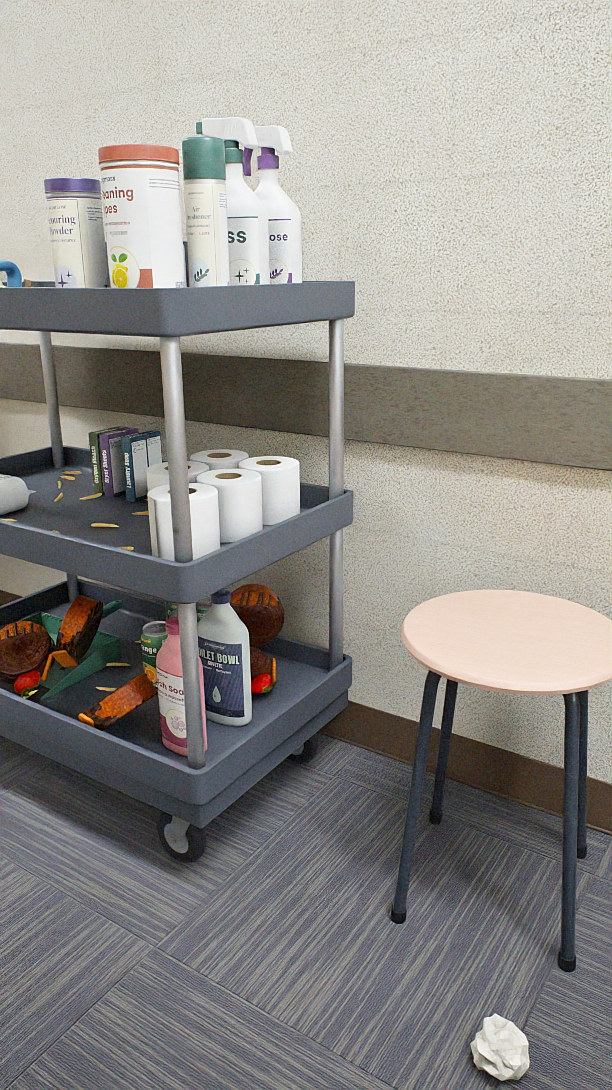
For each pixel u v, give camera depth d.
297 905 1.266
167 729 1.325
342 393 1.380
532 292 1.241
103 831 1.438
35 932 1.220
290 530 1.289
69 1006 1.097
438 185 1.277
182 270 1.094
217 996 1.109
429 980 1.130
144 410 1.747
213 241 1.124
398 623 1.547
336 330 1.342
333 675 1.491
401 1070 1.004
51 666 1.573
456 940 1.196
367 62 1.286
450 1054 1.024
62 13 1.597
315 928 1.221
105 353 1.766
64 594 1.948
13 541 1.291
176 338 1.023
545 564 1.350
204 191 1.101
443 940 1.197
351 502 1.439
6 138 1.776
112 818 1.471
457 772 1.560
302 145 1.388
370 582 1.558
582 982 1.124
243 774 1.312
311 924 1.229
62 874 1.337
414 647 1.113
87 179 1.095
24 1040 1.049
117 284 1.072
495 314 1.283
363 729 1.663
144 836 1.424
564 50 1.128
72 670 1.555
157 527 1.229
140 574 1.143
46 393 1.788
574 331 1.222
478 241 1.266
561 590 1.346
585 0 1.097
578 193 1.168
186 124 1.507
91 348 1.787
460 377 1.327
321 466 1.547
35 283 1.735
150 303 0.996
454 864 1.348
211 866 1.350
